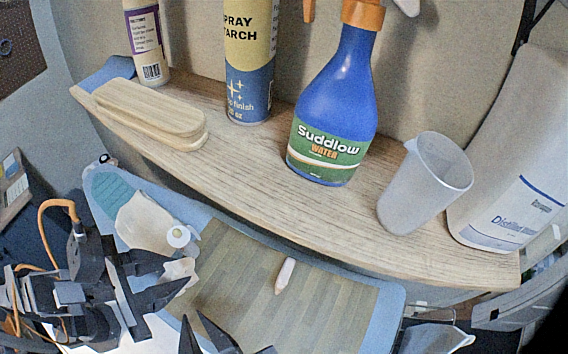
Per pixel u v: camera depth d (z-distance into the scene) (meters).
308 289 0.424
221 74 0.382
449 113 0.208
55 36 0.856
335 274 0.451
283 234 0.184
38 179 0.940
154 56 0.335
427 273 0.122
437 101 0.212
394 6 0.186
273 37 0.225
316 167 0.202
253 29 0.206
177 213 0.594
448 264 0.121
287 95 0.337
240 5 0.191
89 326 0.277
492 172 0.108
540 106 0.053
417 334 0.221
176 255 0.488
